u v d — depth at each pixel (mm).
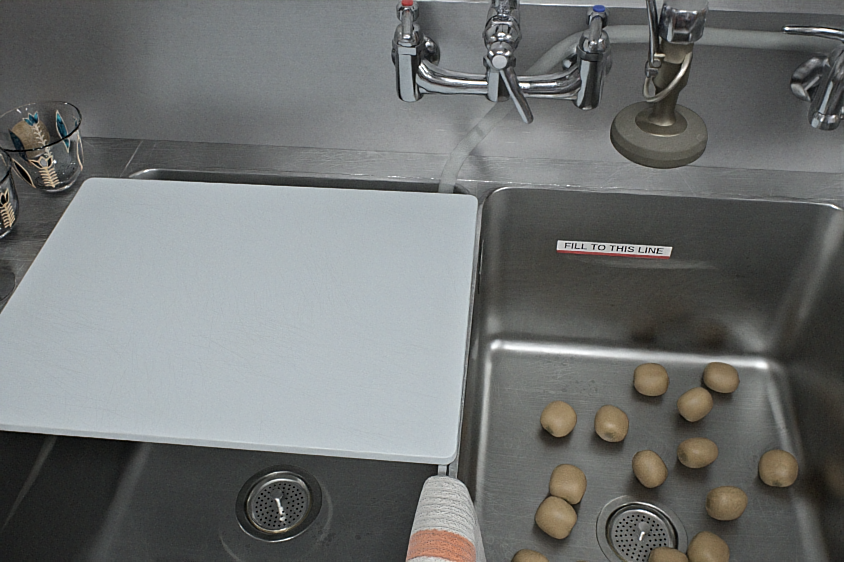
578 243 1087
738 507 1003
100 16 999
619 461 1099
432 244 942
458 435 771
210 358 829
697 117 698
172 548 1025
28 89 1090
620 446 1116
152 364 825
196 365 823
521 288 1160
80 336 854
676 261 1090
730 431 1127
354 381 803
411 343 836
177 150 1107
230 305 881
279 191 1018
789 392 1151
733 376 1149
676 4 605
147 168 1080
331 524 1044
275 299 886
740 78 960
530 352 1231
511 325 1218
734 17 908
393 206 992
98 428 771
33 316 876
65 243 959
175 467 1108
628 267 1108
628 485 1074
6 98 1105
